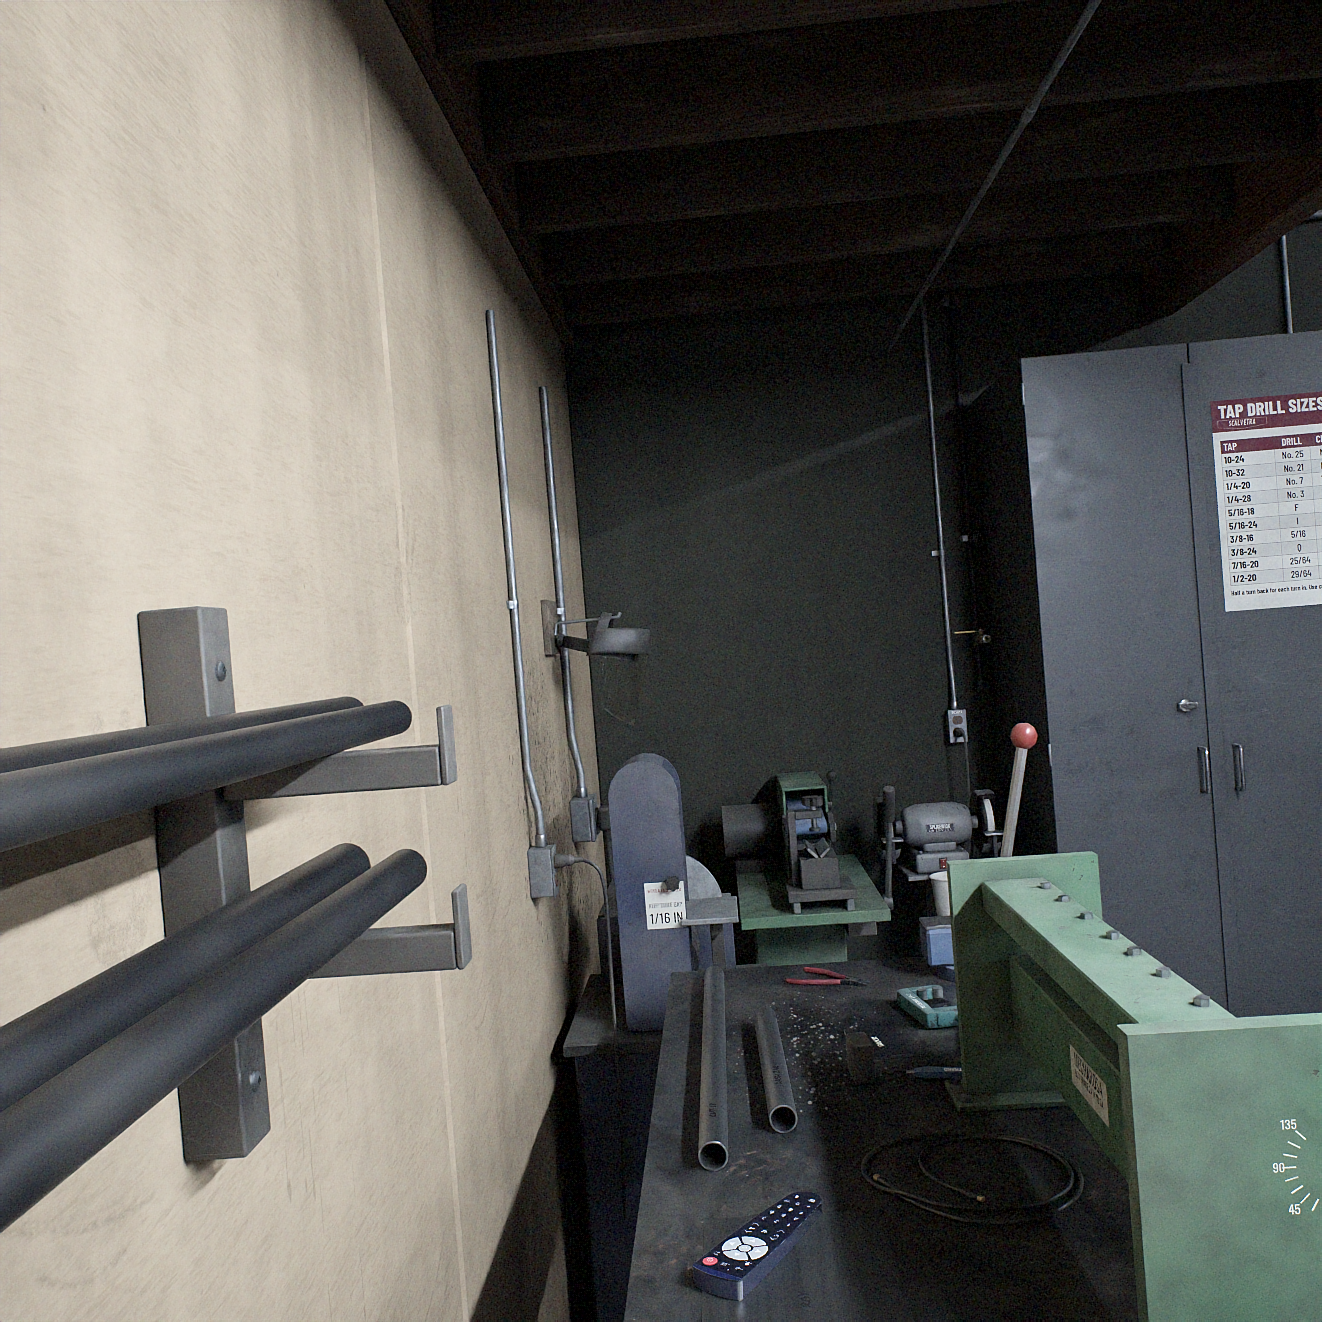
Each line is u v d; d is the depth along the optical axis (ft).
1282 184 9.081
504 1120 6.448
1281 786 10.176
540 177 8.902
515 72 7.566
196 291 3.271
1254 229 9.583
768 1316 3.599
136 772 1.788
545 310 11.105
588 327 12.397
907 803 12.290
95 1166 2.431
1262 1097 2.864
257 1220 3.190
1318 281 11.944
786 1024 6.292
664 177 8.846
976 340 12.159
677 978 7.318
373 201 5.264
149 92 3.076
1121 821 10.263
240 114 3.708
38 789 1.536
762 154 8.799
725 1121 4.876
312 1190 3.600
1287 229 9.490
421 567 5.571
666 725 12.426
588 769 11.673
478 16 6.239
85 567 2.576
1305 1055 2.856
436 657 5.727
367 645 4.611
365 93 5.260
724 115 7.491
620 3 6.193
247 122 3.763
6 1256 2.123
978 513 12.191
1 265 2.350
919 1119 4.951
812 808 9.953
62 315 2.563
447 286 6.687
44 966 2.308
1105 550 10.228
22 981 2.234
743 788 12.389
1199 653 10.197
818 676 12.320
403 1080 4.632
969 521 12.002
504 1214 6.261
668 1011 6.675
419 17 5.906
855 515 12.267
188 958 2.254
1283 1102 2.861
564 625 10.197
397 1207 4.428
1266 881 10.199
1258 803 10.190
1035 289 12.114
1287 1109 2.861
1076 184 9.964
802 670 12.329
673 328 12.344
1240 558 10.159
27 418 2.398
